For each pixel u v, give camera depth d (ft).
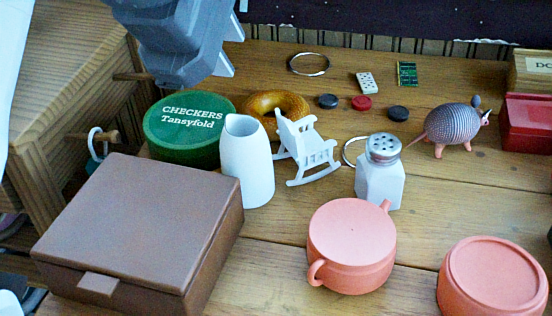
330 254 1.806
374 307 1.862
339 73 2.900
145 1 1.105
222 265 1.988
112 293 1.691
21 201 2.426
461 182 2.278
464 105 2.315
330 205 1.966
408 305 1.863
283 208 2.208
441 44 2.955
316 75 2.890
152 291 1.711
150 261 1.741
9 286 0.811
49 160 2.462
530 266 1.758
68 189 3.441
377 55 3.012
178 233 1.820
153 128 2.364
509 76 2.708
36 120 2.188
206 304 1.897
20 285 0.850
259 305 1.884
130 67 3.073
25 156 2.214
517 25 2.725
